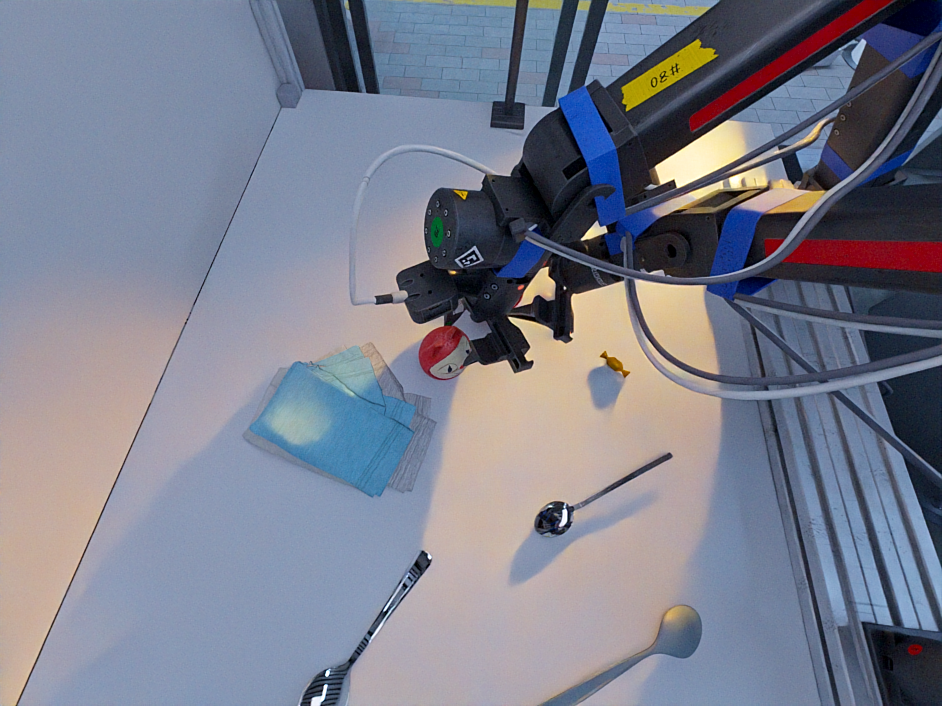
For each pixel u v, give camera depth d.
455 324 0.569
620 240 0.414
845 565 0.409
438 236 0.326
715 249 0.321
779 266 0.286
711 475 0.484
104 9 0.409
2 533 0.365
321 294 0.589
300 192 0.673
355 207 0.301
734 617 0.424
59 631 0.417
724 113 0.267
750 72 0.243
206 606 0.427
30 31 0.348
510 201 0.312
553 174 0.286
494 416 0.514
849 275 0.251
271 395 0.518
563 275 0.468
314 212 0.655
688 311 0.579
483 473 0.484
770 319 0.528
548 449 0.496
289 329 0.565
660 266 0.372
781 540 0.455
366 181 0.295
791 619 0.423
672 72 0.256
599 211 0.301
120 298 0.461
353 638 0.415
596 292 0.592
